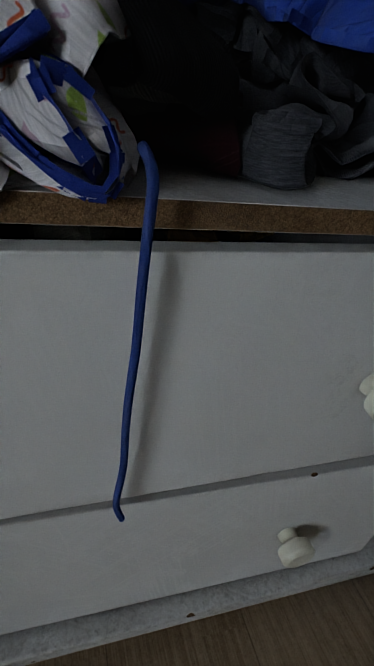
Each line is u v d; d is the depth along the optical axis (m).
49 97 0.144
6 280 0.190
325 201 0.227
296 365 0.285
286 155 0.217
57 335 0.216
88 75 0.172
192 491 0.355
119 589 0.431
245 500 0.383
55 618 0.434
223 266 0.218
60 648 0.428
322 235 0.551
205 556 0.436
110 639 0.448
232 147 0.230
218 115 0.205
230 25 0.437
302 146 0.211
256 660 0.500
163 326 0.232
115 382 0.248
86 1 0.136
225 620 0.533
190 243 0.218
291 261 0.228
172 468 0.321
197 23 0.189
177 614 0.468
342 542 0.518
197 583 0.477
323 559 0.539
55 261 0.191
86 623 0.449
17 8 0.129
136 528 0.362
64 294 0.203
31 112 0.150
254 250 0.220
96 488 0.310
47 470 0.282
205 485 0.362
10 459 0.265
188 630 0.518
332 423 0.344
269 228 0.214
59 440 0.266
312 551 0.425
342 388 0.317
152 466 0.312
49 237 0.472
